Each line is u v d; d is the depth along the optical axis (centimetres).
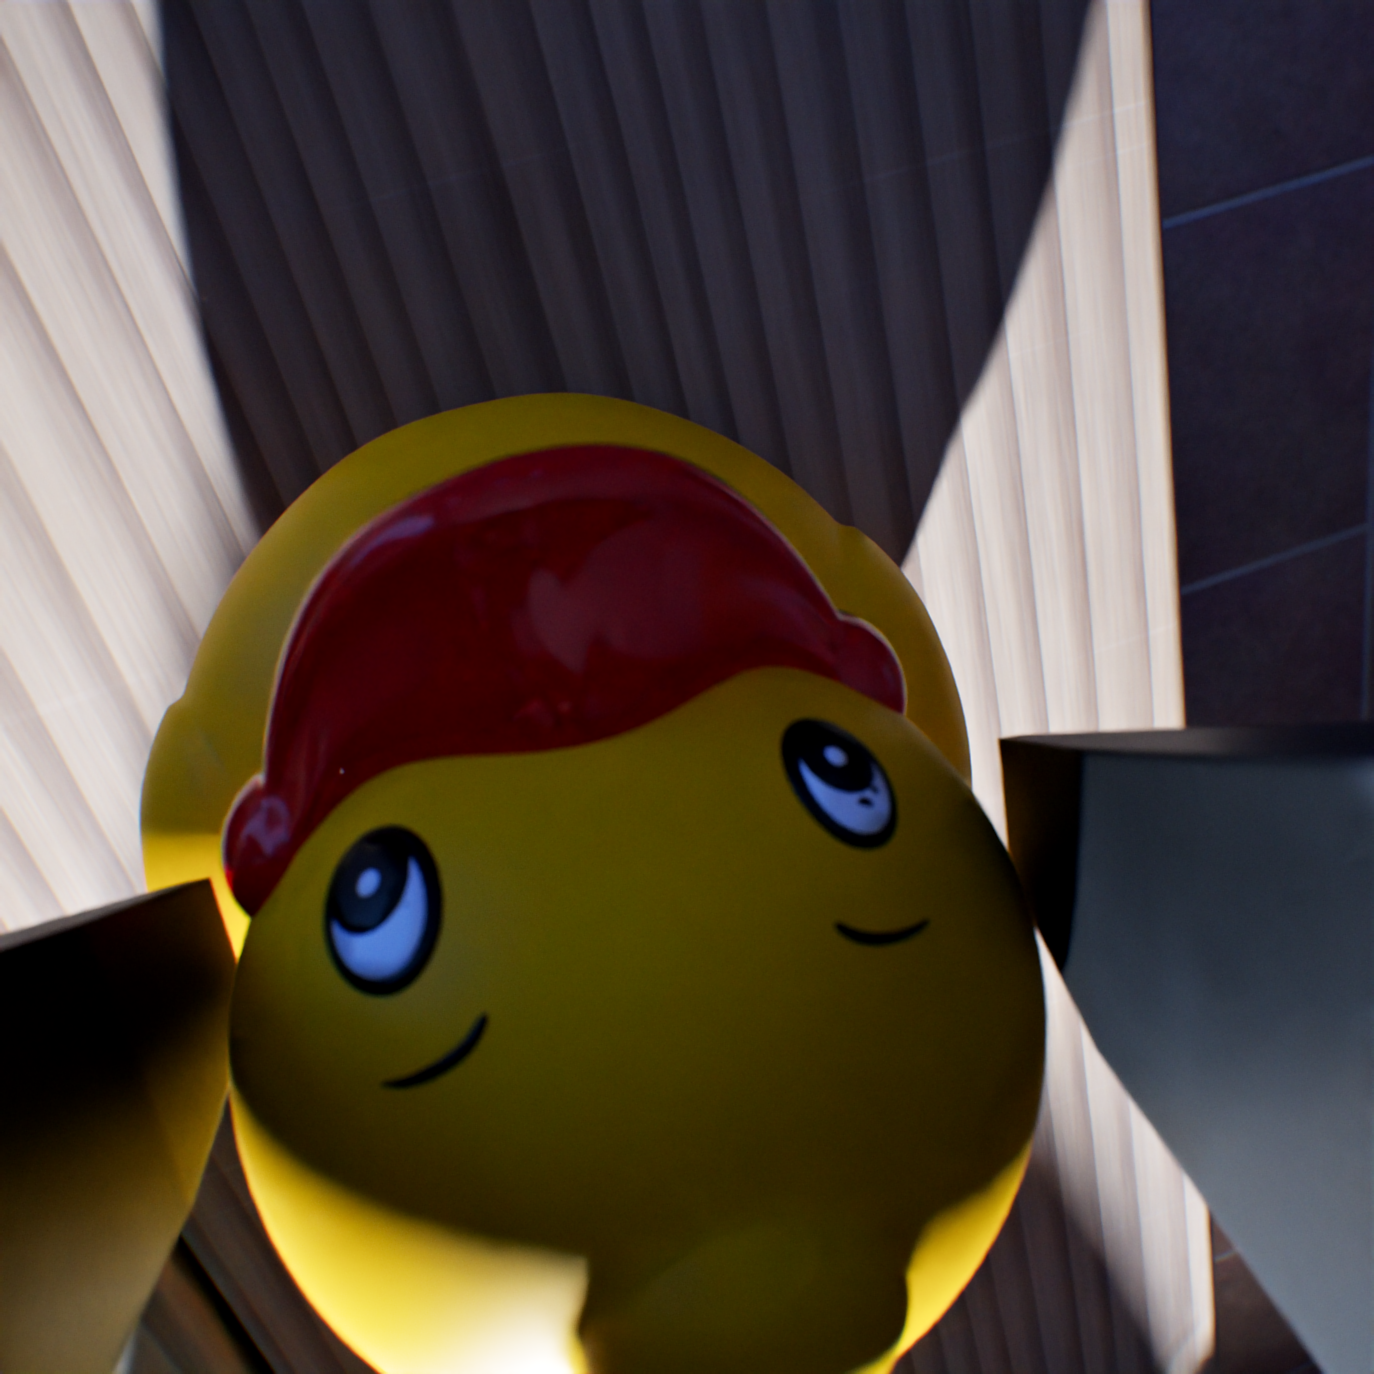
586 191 11.9
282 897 6.6
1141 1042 6.2
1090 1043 19.0
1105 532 15.1
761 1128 5.5
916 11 12.0
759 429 13.4
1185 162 103.5
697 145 12.0
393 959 5.8
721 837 5.9
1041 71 12.5
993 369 13.8
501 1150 5.5
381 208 11.5
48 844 13.4
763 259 12.6
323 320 11.8
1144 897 5.8
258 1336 17.3
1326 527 123.4
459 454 9.8
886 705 7.4
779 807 6.0
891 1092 5.7
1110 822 6.0
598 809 5.9
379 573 6.0
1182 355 111.1
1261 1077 5.1
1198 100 101.5
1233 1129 5.5
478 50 11.2
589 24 11.3
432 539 5.8
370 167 11.4
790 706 6.6
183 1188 6.7
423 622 6.0
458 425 10.1
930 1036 5.9
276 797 6.8
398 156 11.4
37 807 13.2
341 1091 5.8
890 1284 5.5
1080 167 13.0
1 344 11.3
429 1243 5.6
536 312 12.3
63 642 12.5
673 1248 5.4
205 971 7.5
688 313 12.7
